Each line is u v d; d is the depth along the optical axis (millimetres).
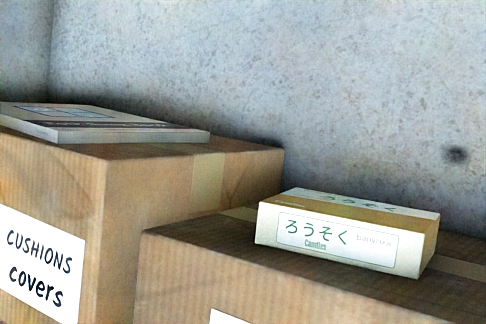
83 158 558
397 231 471
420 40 669
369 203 555
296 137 764
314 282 441
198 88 849
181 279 505
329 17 730
